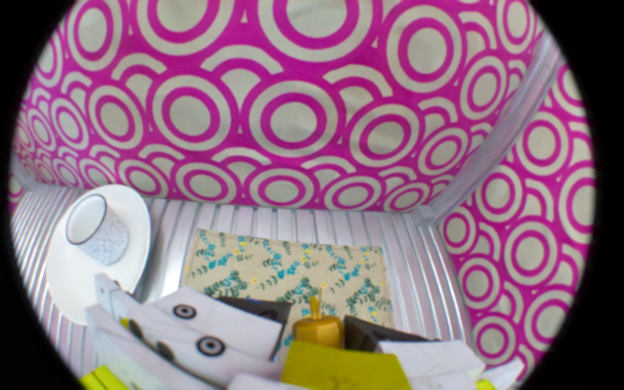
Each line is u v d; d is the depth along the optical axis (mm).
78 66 101
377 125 230
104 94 145
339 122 226
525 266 160
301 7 125
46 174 203
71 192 252
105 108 159
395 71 174
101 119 168
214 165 263
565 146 99
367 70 175
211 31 132
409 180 319
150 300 198
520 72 135
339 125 229
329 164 279
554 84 94
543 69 96
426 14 118
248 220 326
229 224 313
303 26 139
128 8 84
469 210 308
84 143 186
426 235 375
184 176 274
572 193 90
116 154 219
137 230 250
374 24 136
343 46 155
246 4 117
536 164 159
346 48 157
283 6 123
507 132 194
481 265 256
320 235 333
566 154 99
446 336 225
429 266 323
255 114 210
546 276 114
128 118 181
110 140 198
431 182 329
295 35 146
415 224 384
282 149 253
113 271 194
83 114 151
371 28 139
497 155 222
